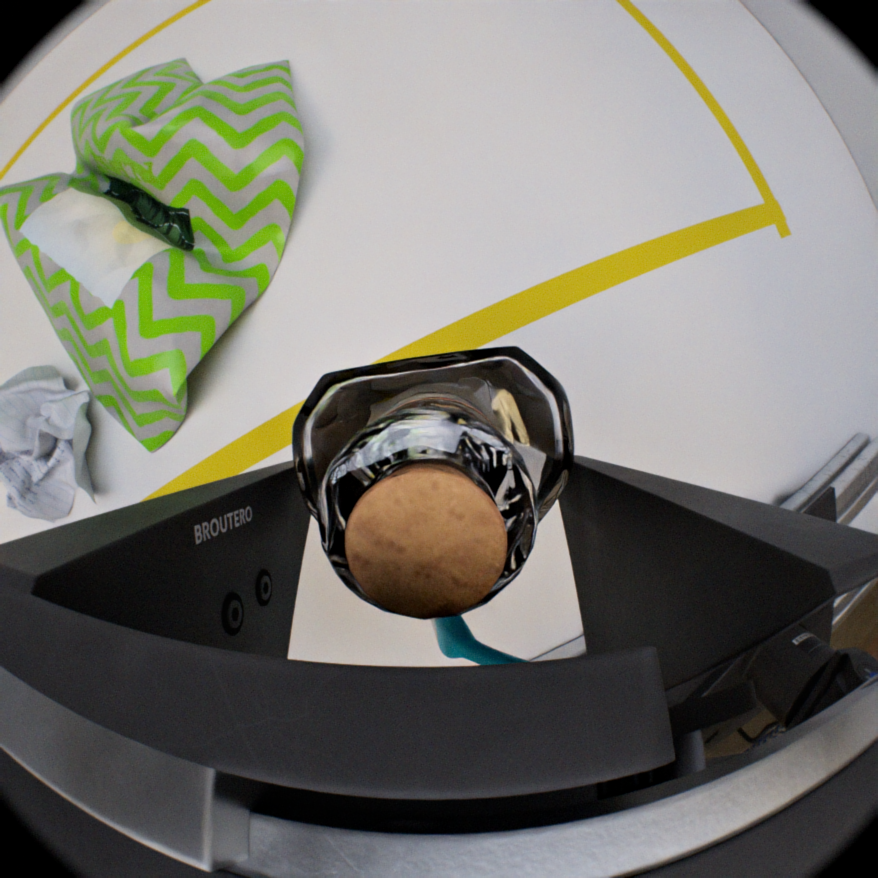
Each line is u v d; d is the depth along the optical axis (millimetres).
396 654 248
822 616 207
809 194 214
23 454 178
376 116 199
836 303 229
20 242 131
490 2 183
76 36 138
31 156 170
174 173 156
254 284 204
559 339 225
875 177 191
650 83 199
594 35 190
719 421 237
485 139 205
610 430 233
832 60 132
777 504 249
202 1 160
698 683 215
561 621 250
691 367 230
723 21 181
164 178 157
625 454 236
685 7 180
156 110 147
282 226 197
